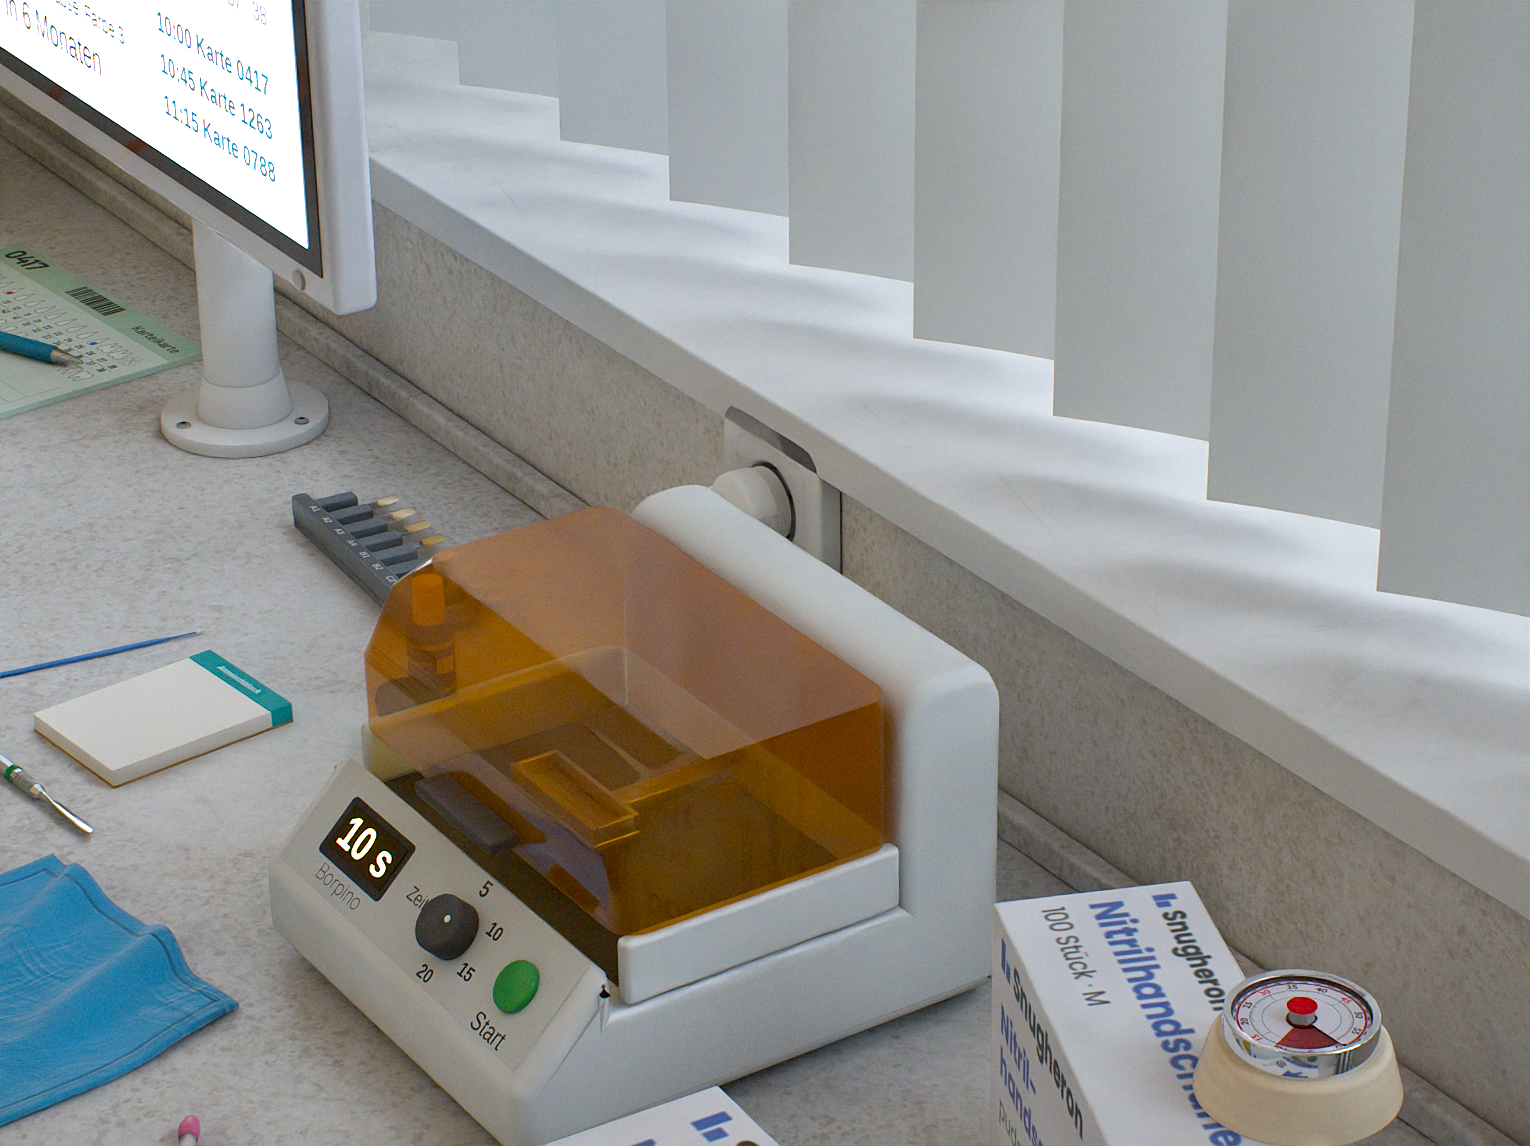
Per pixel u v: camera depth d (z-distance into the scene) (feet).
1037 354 5.722
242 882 5.499
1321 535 5.390
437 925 4.952
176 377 7.070
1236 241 5.115
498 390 6.650
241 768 5.789
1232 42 4.997
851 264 6.016
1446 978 4.866
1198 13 5.203
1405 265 4.838
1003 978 4.660
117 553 6.433
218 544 6.459
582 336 6.344
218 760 5.811
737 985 4.918
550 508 6.498
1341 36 4.938
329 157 5.837
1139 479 5.556
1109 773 5.381
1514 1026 4.777
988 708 4.982
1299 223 5.071
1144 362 5.452
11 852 5.579
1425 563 5.002
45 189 7.918
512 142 6.801
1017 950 4.584
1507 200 4.753
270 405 6.811
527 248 6.362
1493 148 4.732
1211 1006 4.472
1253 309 5.147
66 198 7.872
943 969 5.115
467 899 5.001
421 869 5.082
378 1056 5.105
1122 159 5.339
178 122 6.248
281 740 5.863
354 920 5.116
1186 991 4.500
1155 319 5.418
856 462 5.653
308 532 6.463
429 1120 4.974
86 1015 5.158
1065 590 5.284
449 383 6.802
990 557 5.419
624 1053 4.853
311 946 5.218
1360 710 4.943
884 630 5.039
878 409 5.781
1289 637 5.122
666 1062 4.899
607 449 6.373
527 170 6.678
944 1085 5.031
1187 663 5.089
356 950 5.093
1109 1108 4.292
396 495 6.560
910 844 5.001
